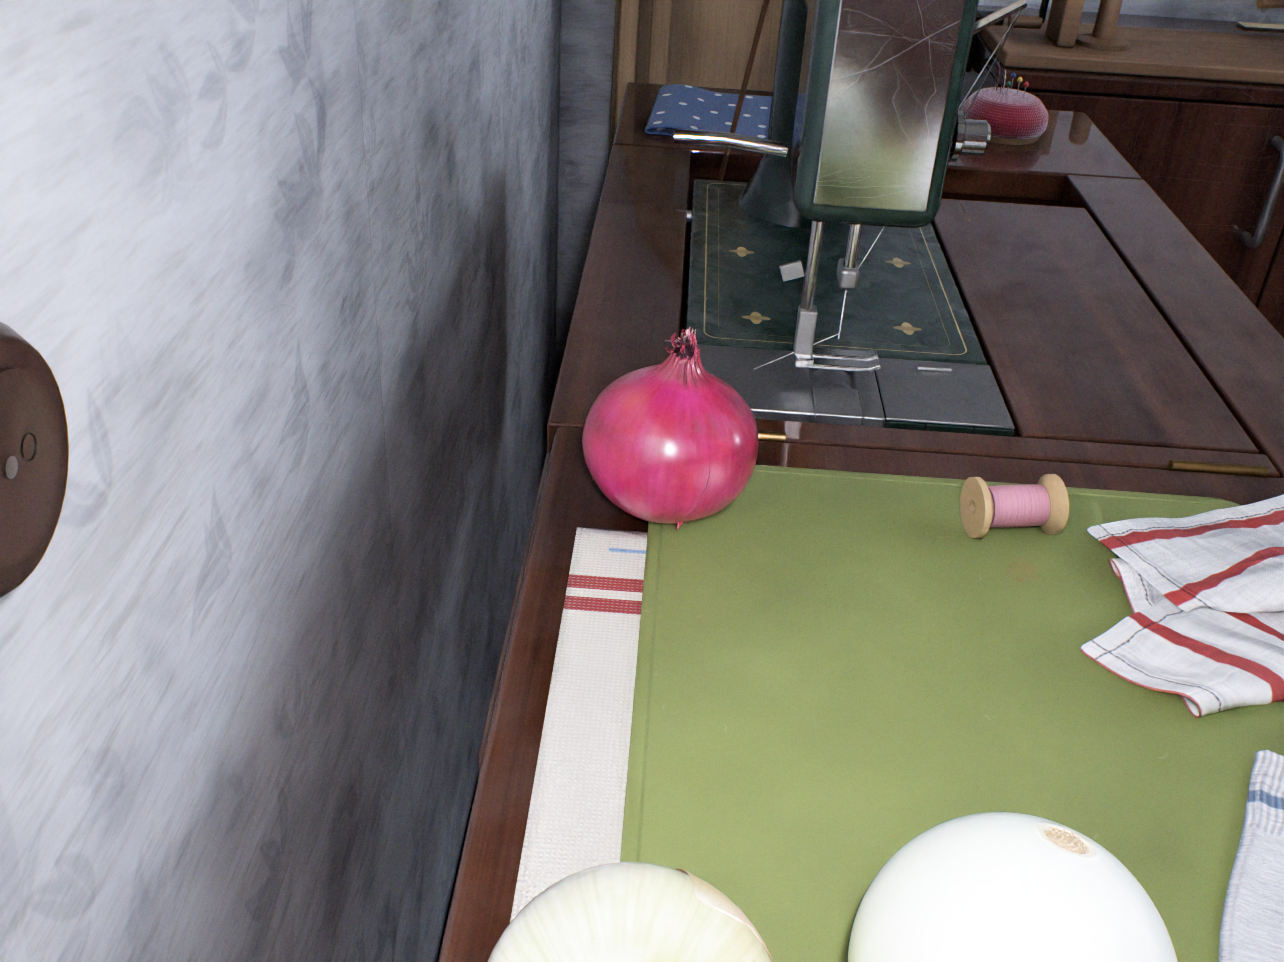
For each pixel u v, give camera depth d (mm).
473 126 1052
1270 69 1325
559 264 1869
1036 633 513
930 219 616
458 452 1096
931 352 733
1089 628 518
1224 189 1380
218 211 486
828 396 680
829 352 699
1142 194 1003
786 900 393
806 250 859
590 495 588
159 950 480
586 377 689
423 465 940
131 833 446
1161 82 1323
